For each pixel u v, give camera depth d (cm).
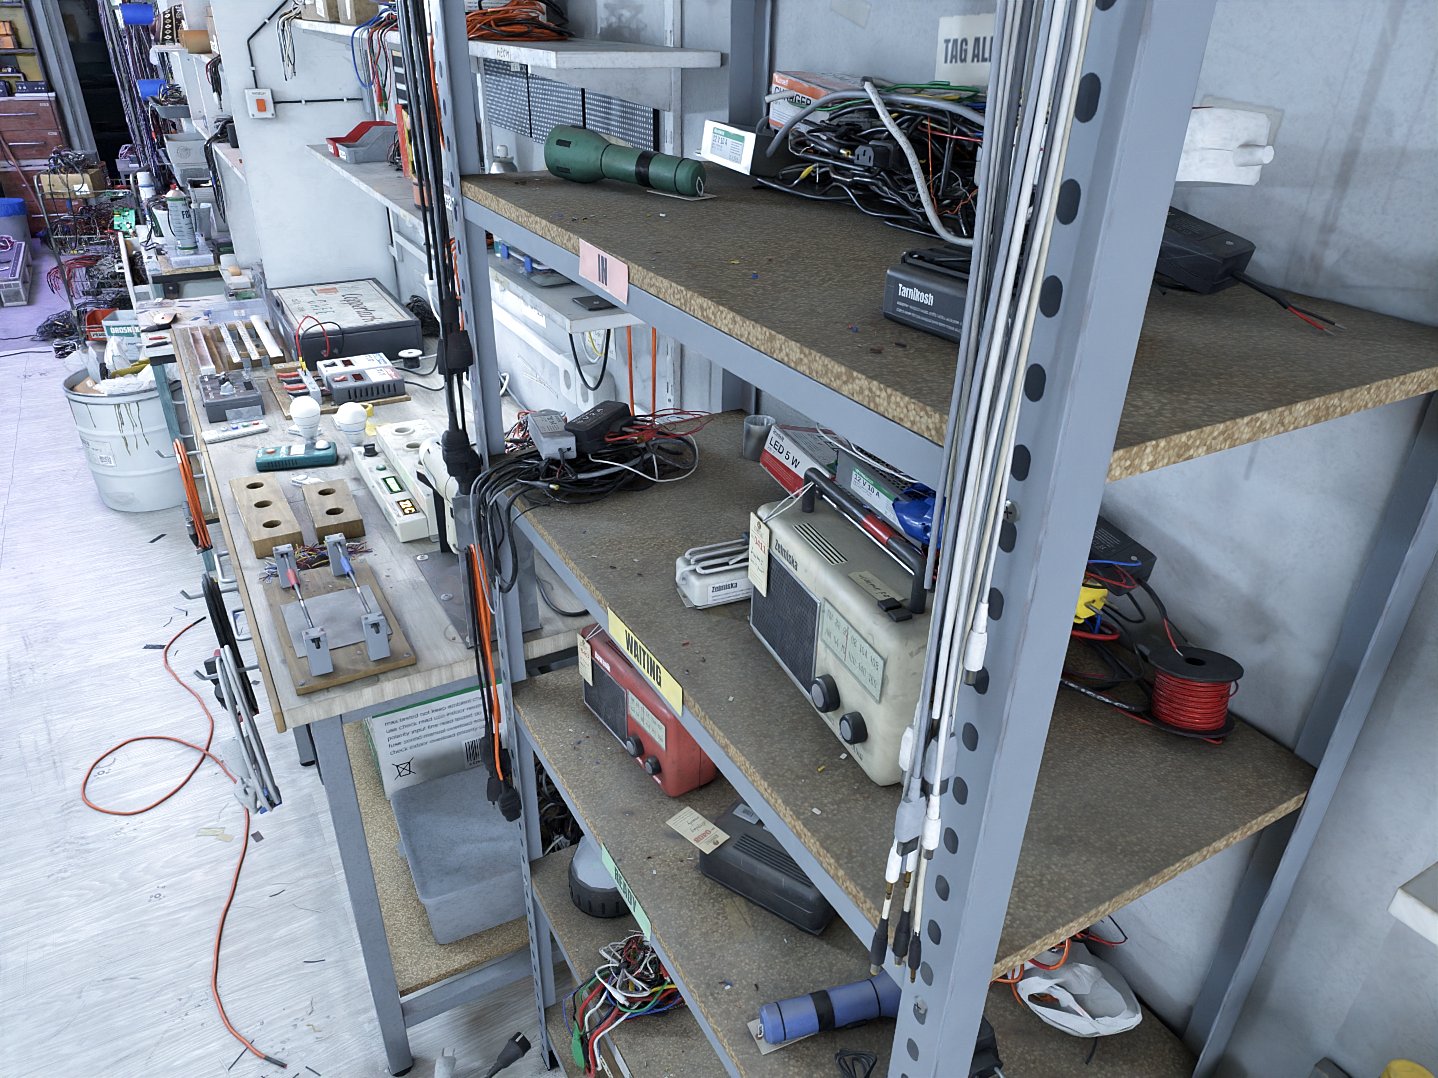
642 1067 129.3
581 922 149.5
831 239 82.3
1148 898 95.8
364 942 161.4
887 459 51.6
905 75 99.5
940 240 82.8
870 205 97.0
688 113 138.4
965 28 91.2
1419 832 71.3
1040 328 40.1
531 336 214.0
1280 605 76.8
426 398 238.3
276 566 163.9
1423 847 71.3
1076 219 37.4
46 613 310.8
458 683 149.2
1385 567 68.3
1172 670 76.7
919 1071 62.3
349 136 268.0
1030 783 51.6
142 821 233.5
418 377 251.5
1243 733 79.6
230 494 190.4
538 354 217.9
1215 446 47.3
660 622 92.3
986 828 51.3
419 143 105.3
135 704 271.9
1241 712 82.0
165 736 259.3
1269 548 76.5
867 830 69.4
